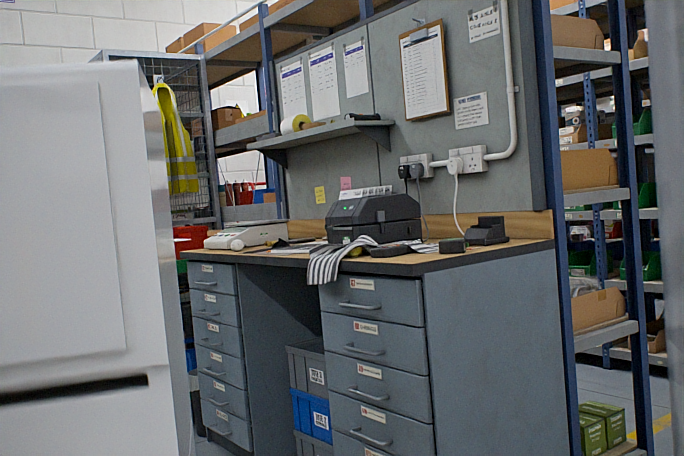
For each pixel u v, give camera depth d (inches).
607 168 87.41
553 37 82.18
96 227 13.61
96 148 13.56
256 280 103.39
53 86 13.35
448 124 89.50
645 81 149.97
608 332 84.07
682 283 15.26
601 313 86.71
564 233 78.74
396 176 99.64
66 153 13.44
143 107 14.31
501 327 72.43
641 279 88.32
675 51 14.94
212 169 153.56
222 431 111.13
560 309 78.86
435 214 93.58
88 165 13.54
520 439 74.10
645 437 90.67
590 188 84.48
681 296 15.30
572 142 143.88
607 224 227.04
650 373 135.87
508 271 73.17
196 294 114.35
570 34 84.21
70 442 13.94
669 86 15.03
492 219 78.11
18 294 13.34
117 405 14.11
